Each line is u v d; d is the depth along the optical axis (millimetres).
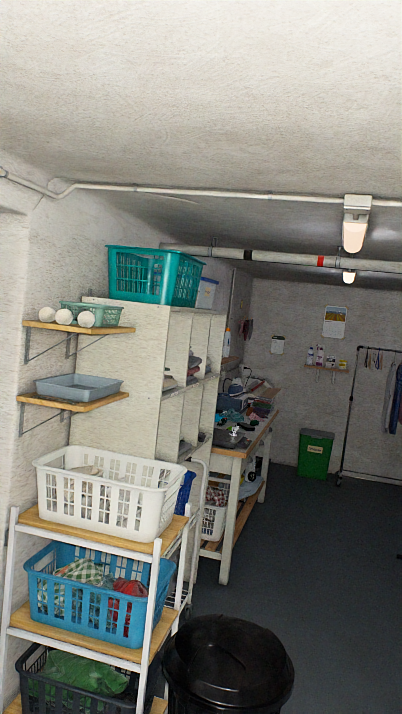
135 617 1890
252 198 1794
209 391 3277
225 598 3249
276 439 6318
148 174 1731
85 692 1938
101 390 2001
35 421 2050
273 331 6246
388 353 5933
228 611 3113
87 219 2235
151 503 1847
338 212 1987
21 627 1981
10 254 1869
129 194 2091
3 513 1943
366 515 4932
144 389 2217
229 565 3407
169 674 1751
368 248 2838
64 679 2044
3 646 1979
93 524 1920
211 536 3529
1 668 1988
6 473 1928
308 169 1466
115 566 2217
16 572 2062
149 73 958
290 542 4158
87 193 2159
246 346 6339
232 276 5144
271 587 3441
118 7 751
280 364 6251
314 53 817
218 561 3713
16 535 1956
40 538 2207
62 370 2204
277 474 5892
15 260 1865
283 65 873
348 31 745
